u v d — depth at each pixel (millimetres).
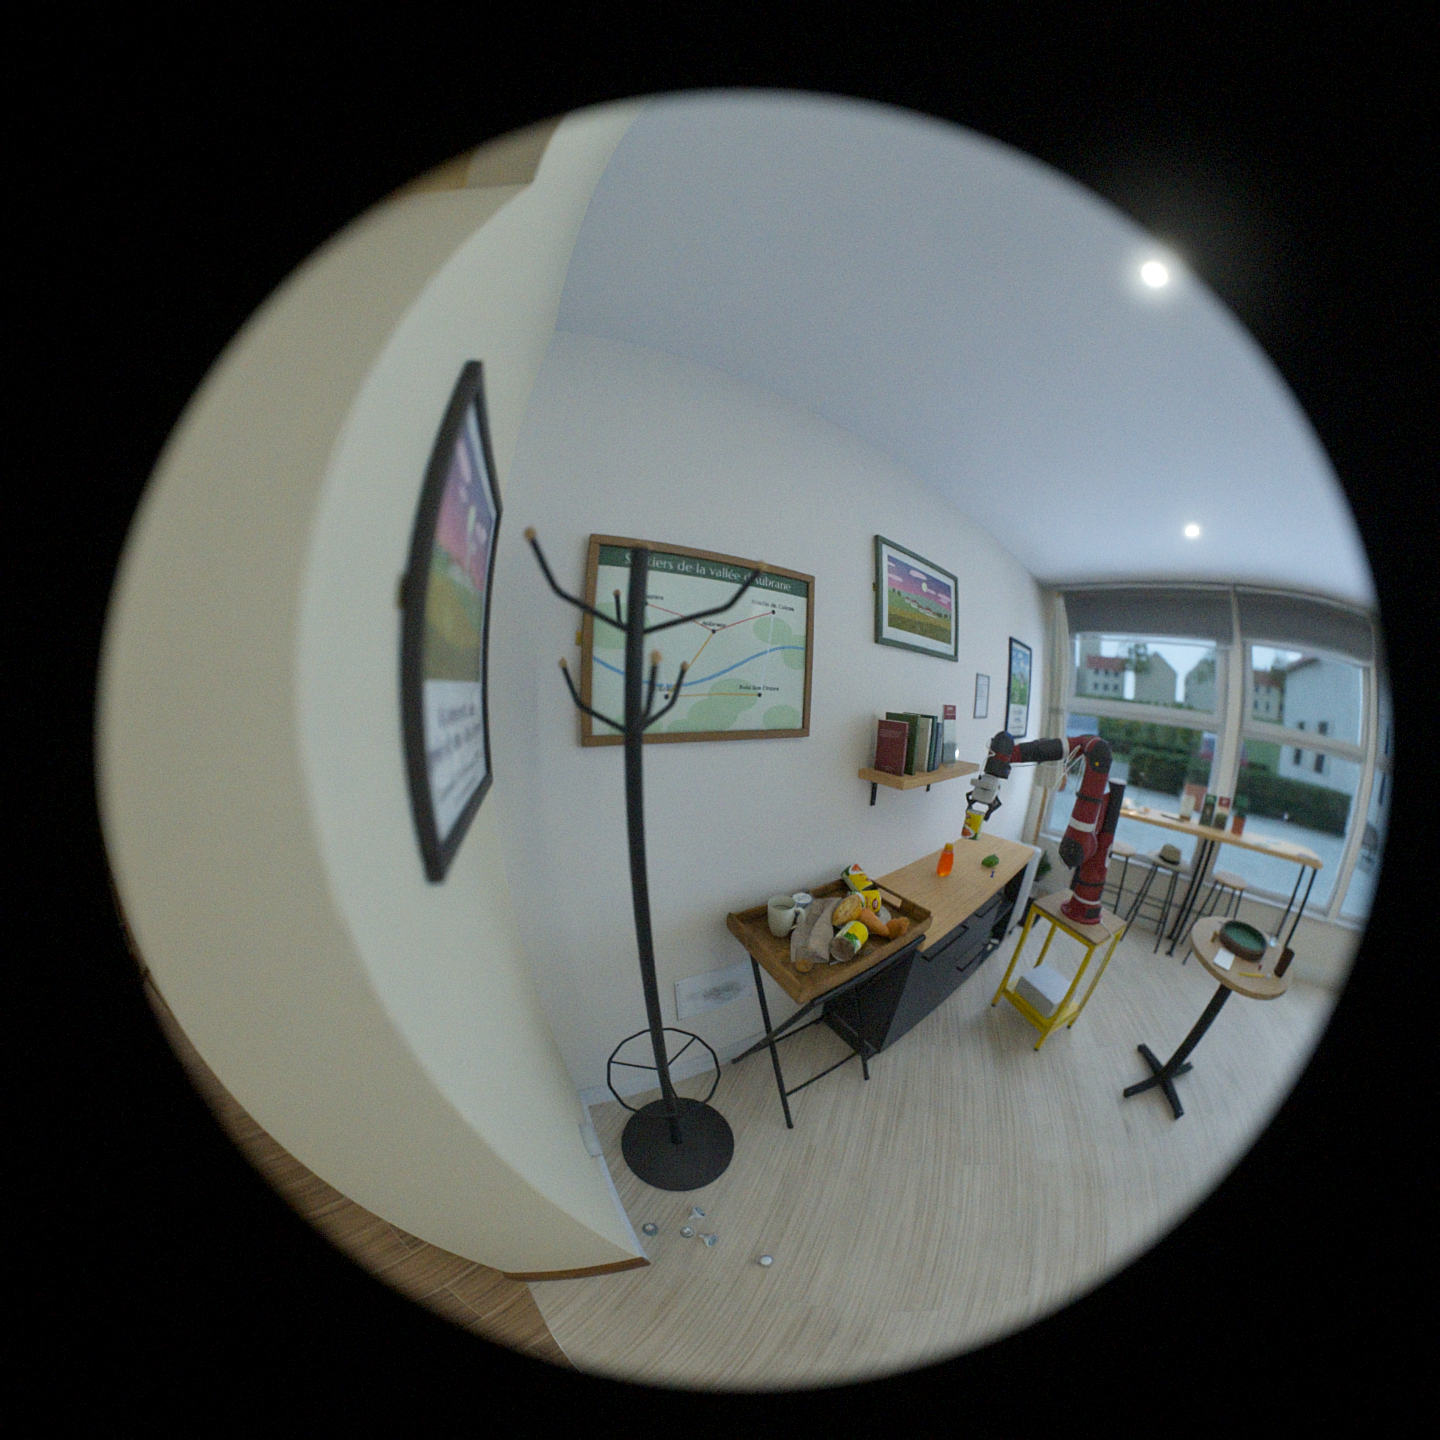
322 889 109
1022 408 670
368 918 143
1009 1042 1071
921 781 1137
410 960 184
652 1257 331
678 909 975
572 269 330
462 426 216
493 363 256
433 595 277
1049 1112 641
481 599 512
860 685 1204
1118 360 286
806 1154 746
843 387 812
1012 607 1864
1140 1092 462
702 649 893
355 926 125
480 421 269
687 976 1024
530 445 598
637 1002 946
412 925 206
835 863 1274
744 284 445
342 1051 99
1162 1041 629
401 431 136
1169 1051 549
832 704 1150
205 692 54
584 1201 288
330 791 126
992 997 1383
